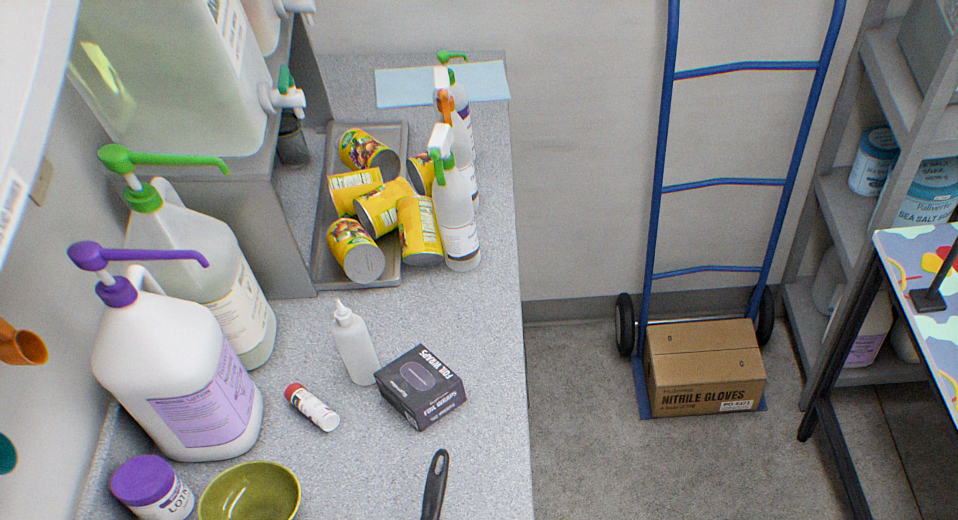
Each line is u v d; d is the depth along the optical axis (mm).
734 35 1821
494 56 1769
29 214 1049
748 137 2047
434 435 1217
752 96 1951
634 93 1916
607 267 2391
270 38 1287
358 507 1148
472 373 1284
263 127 1187
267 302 1309
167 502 1084
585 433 2333
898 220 1861
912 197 1795
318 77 1546
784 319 2571
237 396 1140
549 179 2105
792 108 1989
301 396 1214
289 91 1184
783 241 2362
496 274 1406
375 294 1380
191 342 1035
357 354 1203
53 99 736
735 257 2401
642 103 1940
